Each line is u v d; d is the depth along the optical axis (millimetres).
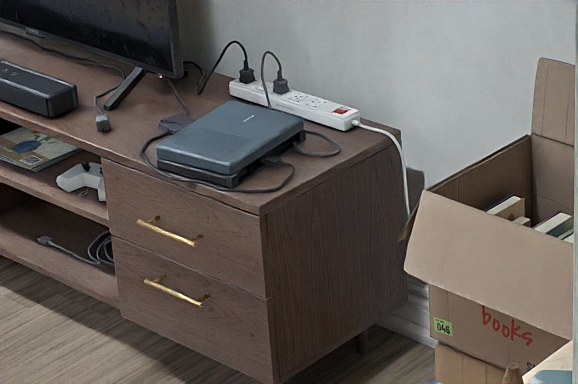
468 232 2968
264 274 3276
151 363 3747
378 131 3449
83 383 3692
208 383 3659
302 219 3313
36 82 3677
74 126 3596
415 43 3460
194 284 3445
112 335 3864
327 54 3652
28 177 3842
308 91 3738
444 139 3505
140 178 3437
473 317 3074
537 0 3200
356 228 3449
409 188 3631
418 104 3519
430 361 3679
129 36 3682
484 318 3054
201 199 3323
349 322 3516
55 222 4063
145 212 3470
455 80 3422
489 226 2940
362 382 3623
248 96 3641
